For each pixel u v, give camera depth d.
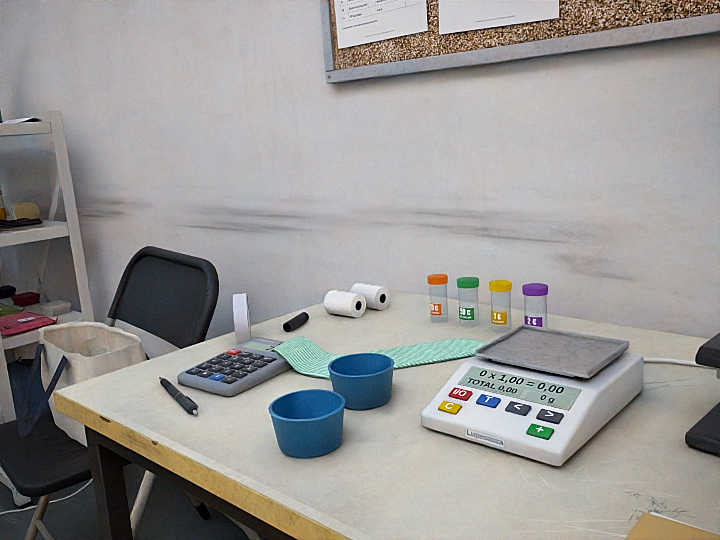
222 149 1.622
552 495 0.560
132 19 1.768
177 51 1.664
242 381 0.820
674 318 0.979
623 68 0.957
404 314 1.095
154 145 1.820
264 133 1.506
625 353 0.733
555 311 1.104
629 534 0.500
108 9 1.836
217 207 1.683
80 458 1.346
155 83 1.757
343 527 0.536
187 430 0.729
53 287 2.462
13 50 2.282
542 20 1.010
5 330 1.982
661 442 0.634
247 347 0.929
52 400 1.474
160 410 0.786
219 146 1.627
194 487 0.715
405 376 0.834
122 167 1.958
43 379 1.488
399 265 1.313
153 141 1.820
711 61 0.883
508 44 1.054
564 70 1.015
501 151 1.113
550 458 0.599
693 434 0.614
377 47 1.229
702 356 0.613
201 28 1.582
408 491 0.580
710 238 0.925
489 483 0.584
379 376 0.737
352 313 1.081
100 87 1.949
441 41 1.135
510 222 1.128
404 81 1.218
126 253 2.046
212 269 1.399
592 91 0.993
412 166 1.243
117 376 0.908
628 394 0.703
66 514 1.986
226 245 1.690
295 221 1.495
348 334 1.013
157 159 1.824
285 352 0.880
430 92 1.184
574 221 1.051
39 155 2.316
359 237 1.371
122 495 0.900
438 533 0.520
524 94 1.066
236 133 1.573
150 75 1.765
